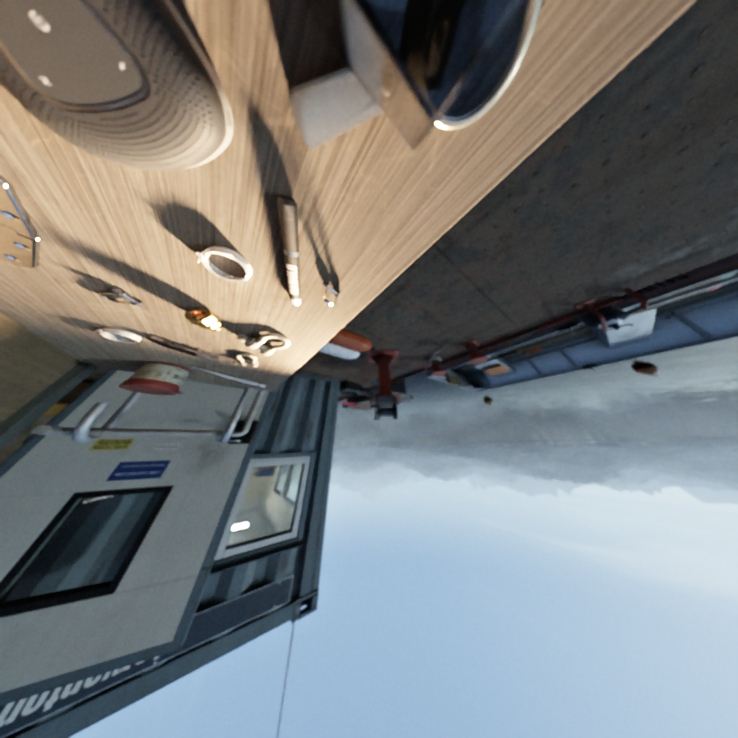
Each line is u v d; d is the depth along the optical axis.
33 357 0.360
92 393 1.114
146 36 0.084
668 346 2.003
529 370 2.880
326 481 1.726
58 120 0.105
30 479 0.859
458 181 0.152
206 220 0.176
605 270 0.964
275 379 0.605
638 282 1.041
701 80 0.457
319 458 1.800
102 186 0.152
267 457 1.551
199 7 0.090
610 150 0.565
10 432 0.366
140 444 1.058
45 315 0.298
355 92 0.108
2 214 0.165
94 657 0.683
